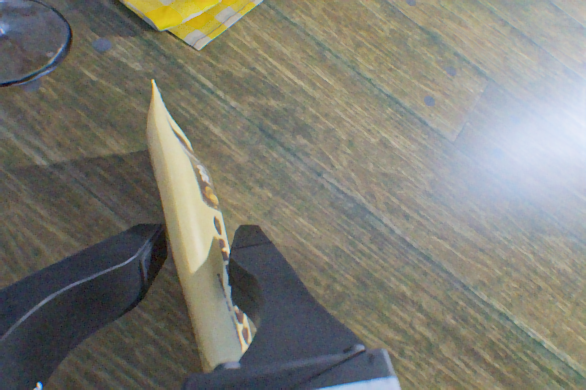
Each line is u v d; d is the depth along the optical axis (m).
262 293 0.077
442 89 0.225
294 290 0.080
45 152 0.142
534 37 0.281
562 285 0.187
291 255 0.153
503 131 0.224
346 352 0.059
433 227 0.179
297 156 0.174
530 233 0.196
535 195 0.209
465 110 0.223
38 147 0.142
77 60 0.163
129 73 0.168
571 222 0.208
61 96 0.154
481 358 0.157
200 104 0.171
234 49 0.191
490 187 0.201
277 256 0.094
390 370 0.053
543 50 0.277
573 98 0.261
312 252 0.156
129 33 0.177
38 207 0.133
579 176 0.227
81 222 0.135
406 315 0.156
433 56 0.236
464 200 0.192
